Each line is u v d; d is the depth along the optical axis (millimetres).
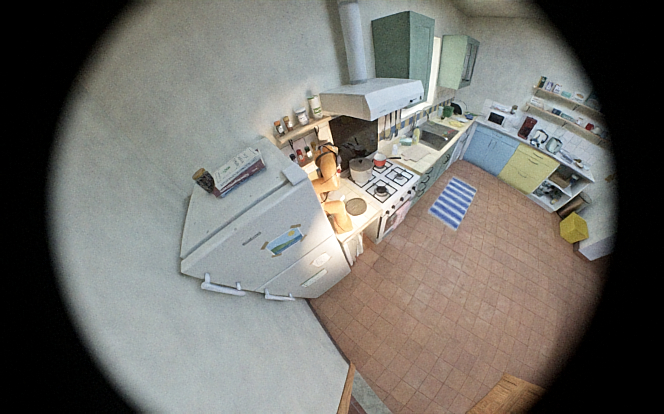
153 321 188
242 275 493
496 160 1735
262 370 365
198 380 174
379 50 775
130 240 242
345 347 1125
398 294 1357
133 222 277
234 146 737
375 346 1076
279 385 354
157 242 345
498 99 1403
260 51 505
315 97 746
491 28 805
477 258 1304
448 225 1683
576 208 763
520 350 533
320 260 844
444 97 1814
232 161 527
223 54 423
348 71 835
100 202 176
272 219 431
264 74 594
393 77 864
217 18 301
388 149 1559
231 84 534
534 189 1308
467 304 1056
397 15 500
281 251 555
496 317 848
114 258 172
